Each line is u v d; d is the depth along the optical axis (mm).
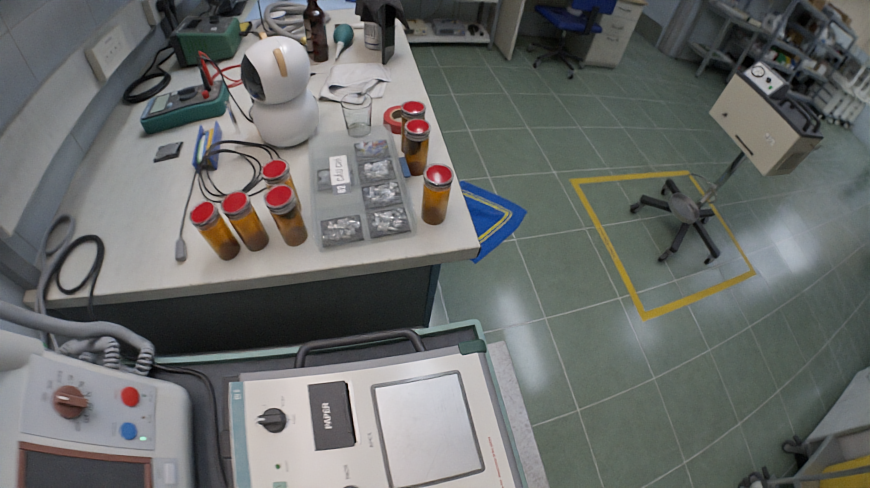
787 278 1617
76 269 347
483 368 351
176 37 596
